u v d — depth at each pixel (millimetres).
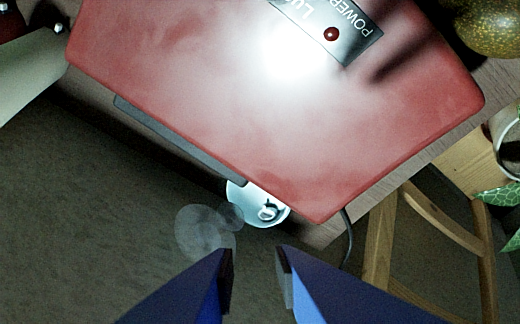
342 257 479
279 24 121
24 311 115
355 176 212
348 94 161
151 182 272
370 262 432
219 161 189
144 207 256
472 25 146
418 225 758
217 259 73
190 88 138
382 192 344
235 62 133
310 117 171
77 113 177
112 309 196
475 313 774
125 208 236
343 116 173
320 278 61
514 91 248
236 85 145
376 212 478
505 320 934
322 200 227
